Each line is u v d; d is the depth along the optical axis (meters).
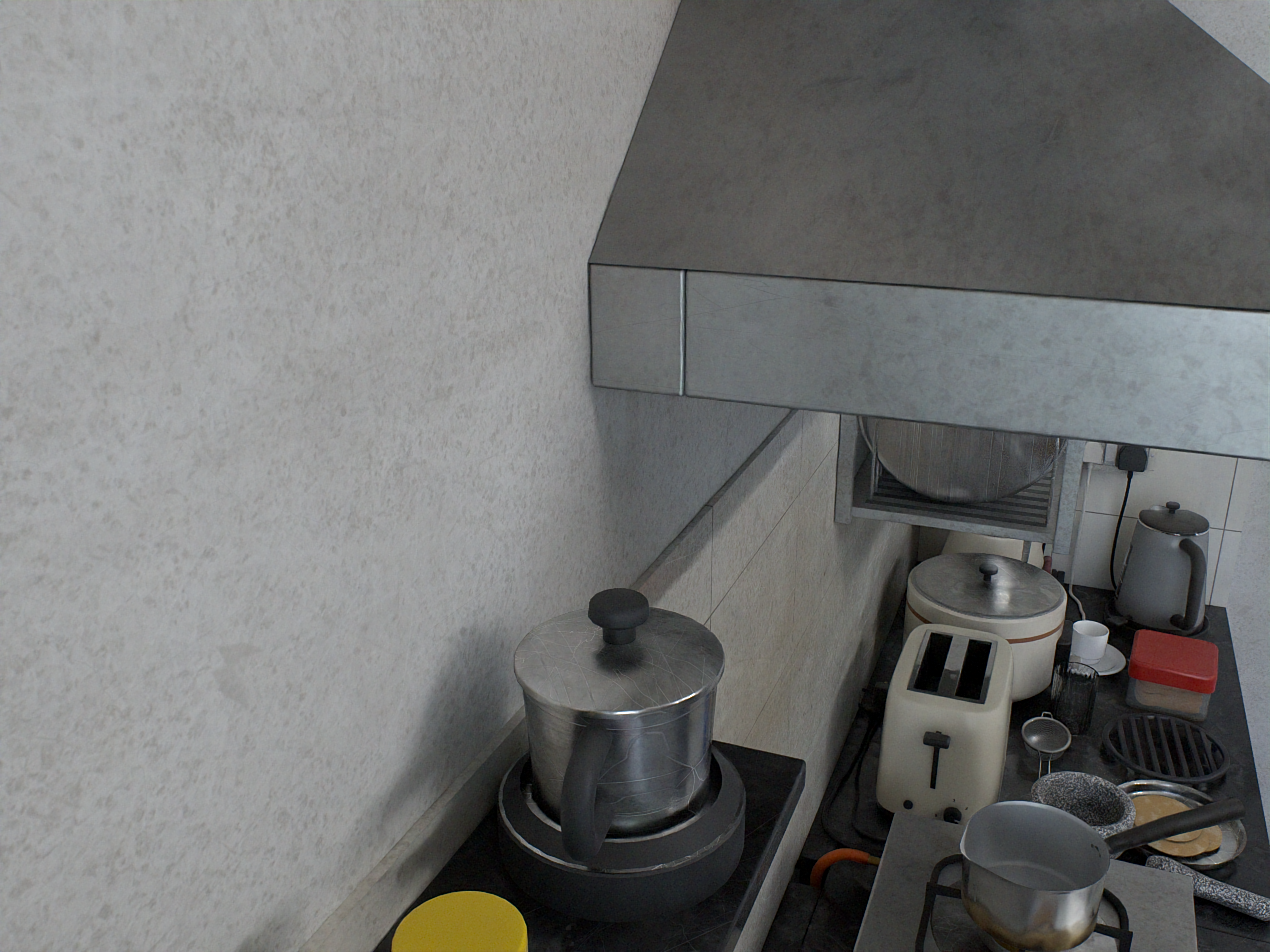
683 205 0.643
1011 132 0.606
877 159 0.622
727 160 0.650
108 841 0.358
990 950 1.199
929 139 0.619
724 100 0.673
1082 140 0.592
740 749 0.647
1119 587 2.068
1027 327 0.564
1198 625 2.017
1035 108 0.610
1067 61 0.619
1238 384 0.536
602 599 0.528
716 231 0.628
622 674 0.508
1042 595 1.807
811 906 1.404
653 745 0.506
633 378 0.656
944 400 0.592
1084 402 0.565
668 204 0.647
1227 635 2.047
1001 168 0.597
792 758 0.638
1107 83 0.605
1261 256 0.534
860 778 1.652
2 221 0.295
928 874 1.316
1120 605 2.059
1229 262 0.537
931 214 0.595
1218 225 0.547
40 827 0.332
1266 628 2.141
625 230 0.646
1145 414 0.556
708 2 0.717
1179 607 1.989
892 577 2.016
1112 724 1.748
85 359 0.326
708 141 0.661
